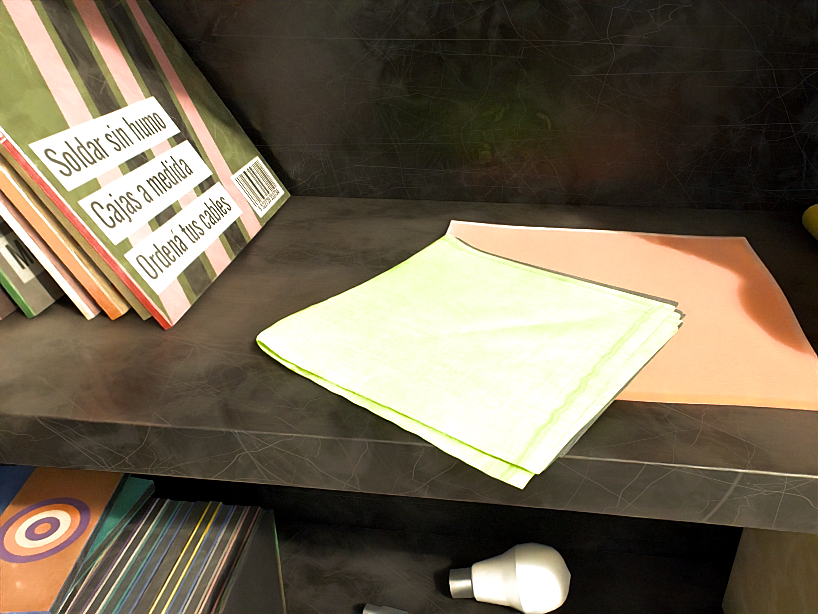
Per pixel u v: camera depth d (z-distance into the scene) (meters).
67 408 0.289
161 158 0.407
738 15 0.449
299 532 0.700
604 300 0.354
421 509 0.683
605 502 0.266
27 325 0.355
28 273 0.365
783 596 0.498
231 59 0.504
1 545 0.487
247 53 0.501
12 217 0.337
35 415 0.286
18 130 0.318
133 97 0.411
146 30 0.462
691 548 0.659
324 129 0.519
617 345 0.312
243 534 0.532
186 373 0.313
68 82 0.365
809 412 0.282
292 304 0.374
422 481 0.274
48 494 0.532
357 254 0.436
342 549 0.679
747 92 0.469
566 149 0.502
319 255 0.436
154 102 0.429
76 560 0.473
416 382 0.289
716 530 0.645
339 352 0.312
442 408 0.273
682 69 0.468
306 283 0.398
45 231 0.339
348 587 0.639
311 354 0.312
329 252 0.440
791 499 0.254
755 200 0.501
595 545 0.674
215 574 0.499
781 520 0.259
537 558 0.592
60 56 0.370
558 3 0.459
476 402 0.275
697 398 0.289
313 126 0.519
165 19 0.498
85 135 0.357
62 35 0.380
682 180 0.501
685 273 0.403
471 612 0.613
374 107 0.506
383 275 0.383
